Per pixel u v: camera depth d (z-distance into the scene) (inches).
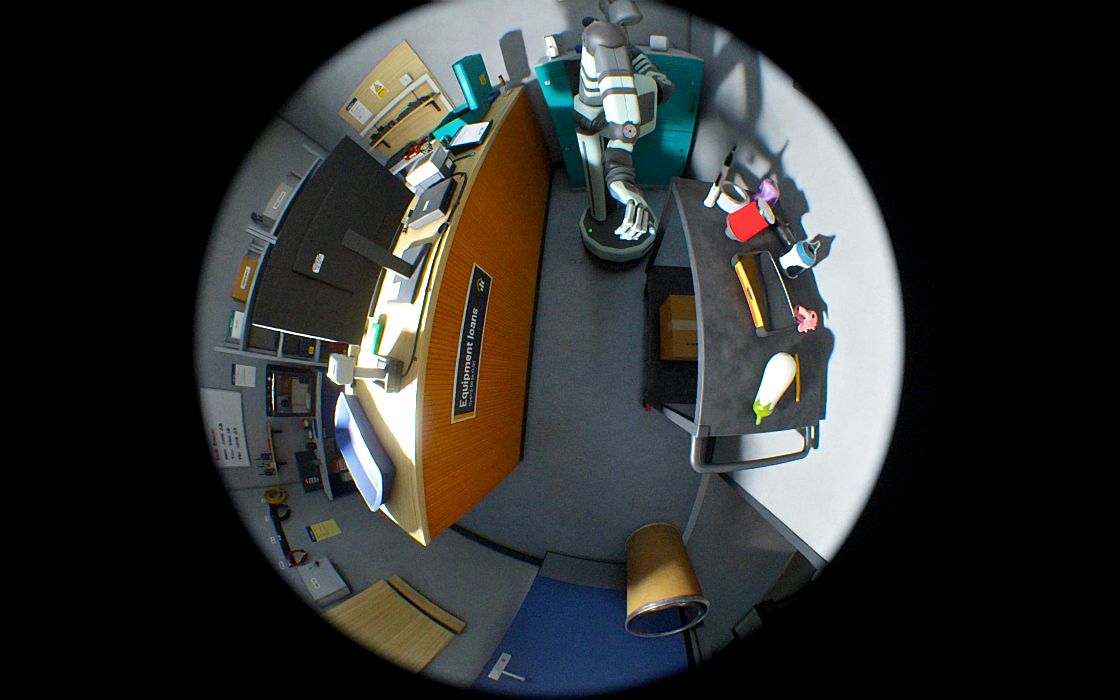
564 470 46.39
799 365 10.91
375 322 23.45
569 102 27.73
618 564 35.27
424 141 42.55
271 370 25.70
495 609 21.76
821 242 8.44
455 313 24.60
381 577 19.21
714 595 20.25
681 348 28.99
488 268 31.07
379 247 16.33
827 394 8.80
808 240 10.55
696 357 28.36
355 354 24.61
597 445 45.28
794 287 11.85
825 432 7.85
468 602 22.17
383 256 17.10
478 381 30.22
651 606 13.40
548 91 25.08
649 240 40.09
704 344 14.99
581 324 51.47
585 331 50.87
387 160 49.85
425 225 23.48
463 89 18.35
